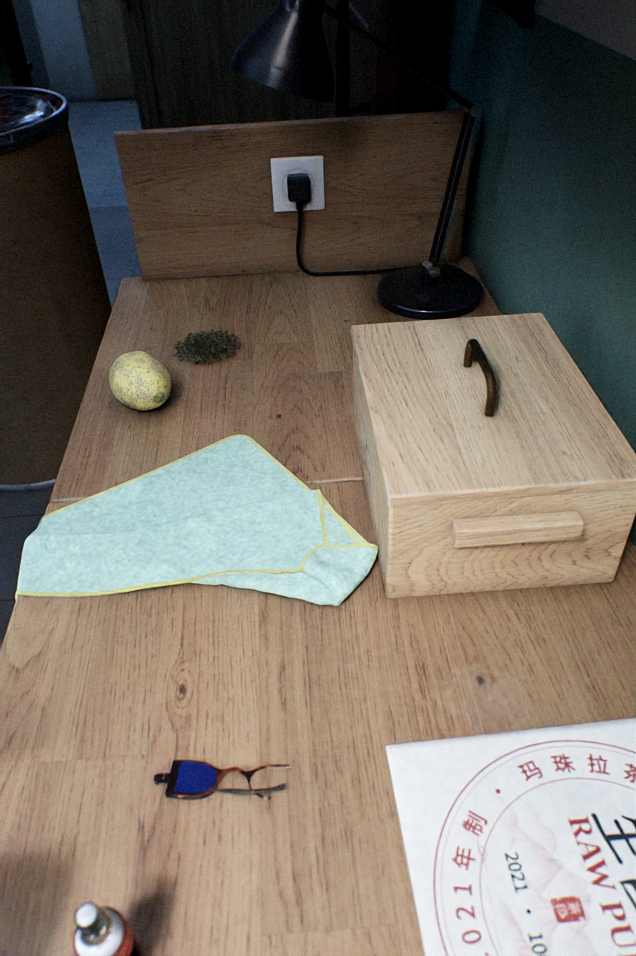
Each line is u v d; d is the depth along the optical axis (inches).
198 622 26.62
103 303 77.01
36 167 63.51
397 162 45.76
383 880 19.54
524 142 38.10
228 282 49.07
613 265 28.91
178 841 20.56
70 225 68.99
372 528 30.06
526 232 38.77
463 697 23.75
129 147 44.24
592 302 31.12
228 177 45.71
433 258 45.03
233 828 20.78
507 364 29.69
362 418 30.98
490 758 22.08
